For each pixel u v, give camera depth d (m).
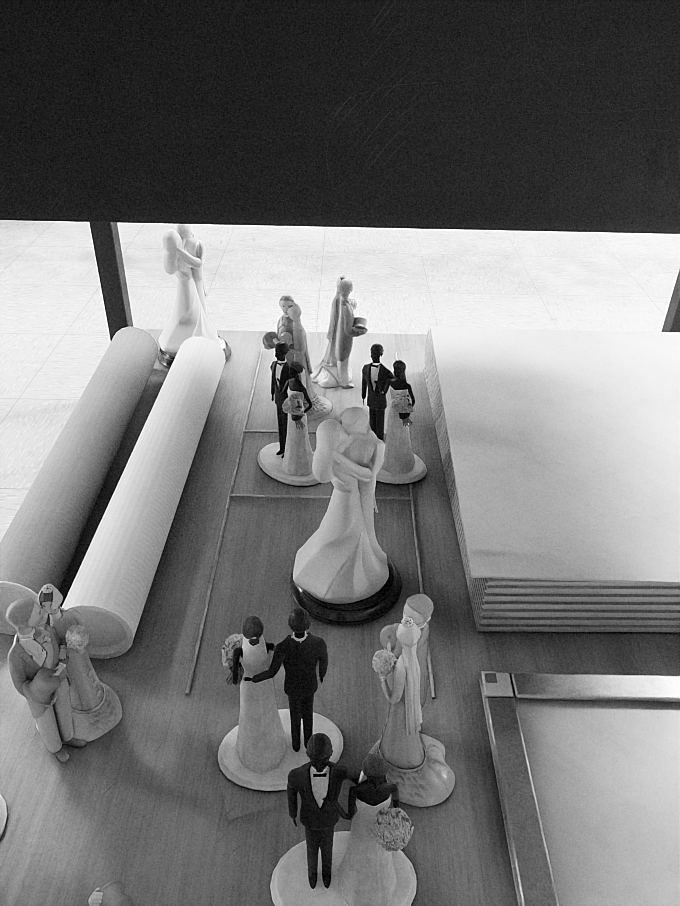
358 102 0.540
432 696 0.749
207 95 0.538
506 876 0.610
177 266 1.231
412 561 0.916
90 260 2.201
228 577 0.887
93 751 0.696
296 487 1.035
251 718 0.651
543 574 0.782
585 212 0.585
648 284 2.125
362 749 0.702
